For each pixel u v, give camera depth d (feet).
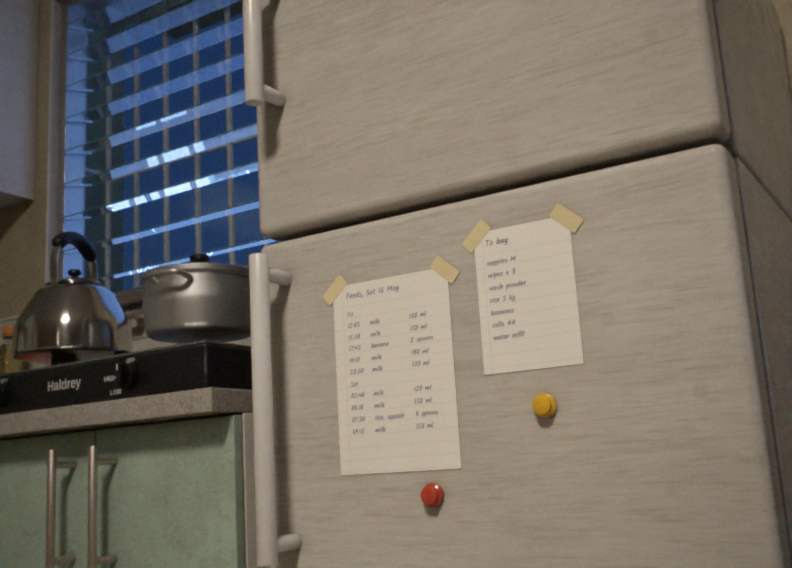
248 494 3.749
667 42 2.866
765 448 2.564
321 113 3.571
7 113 7.553
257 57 3.551
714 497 2.598
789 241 3.600
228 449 3.742
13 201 7.650
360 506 3.217
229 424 3.758
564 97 3.027
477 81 3.214
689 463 2.648
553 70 3.063
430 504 3.030
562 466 2.848
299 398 3.427
